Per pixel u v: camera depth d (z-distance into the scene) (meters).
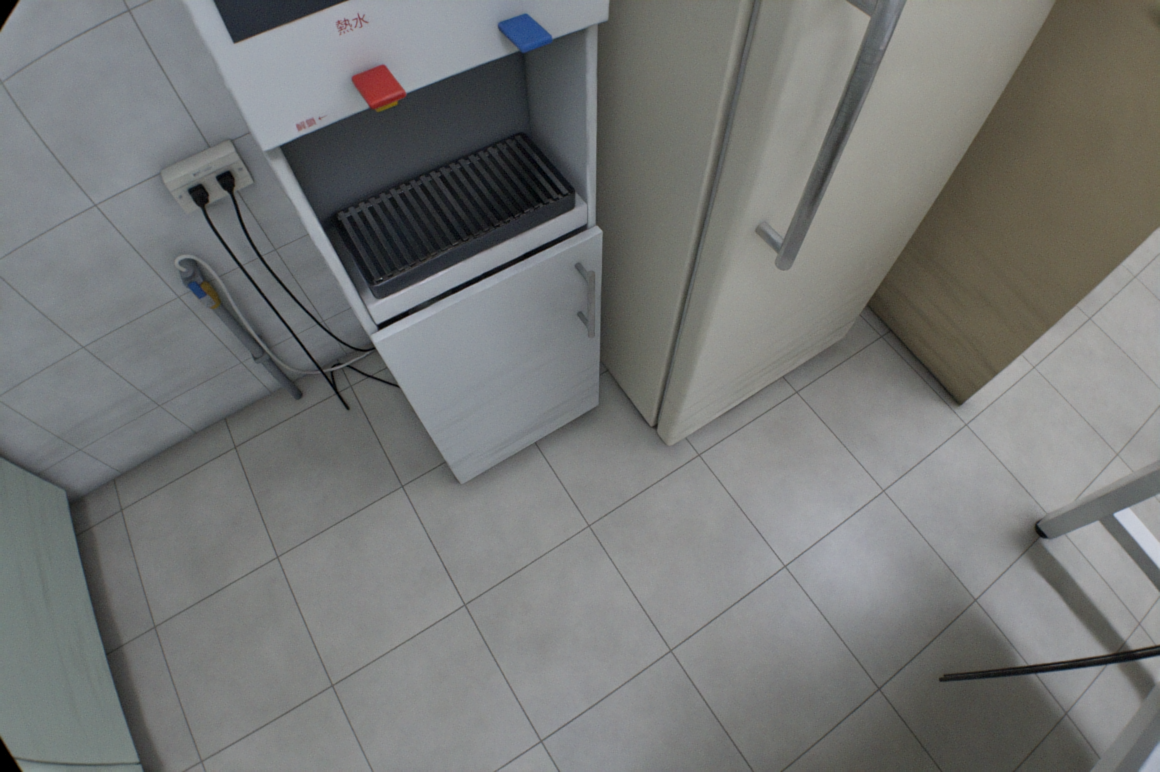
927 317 1.395
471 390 1.002
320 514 1.279
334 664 1.137
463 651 1.158
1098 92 0.833
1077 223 0.970
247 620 1.169
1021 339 1.186
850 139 0.686
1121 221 0.897
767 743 1.088
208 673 1.115
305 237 1.136
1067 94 0.879
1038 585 1.229
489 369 0.983
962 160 1.119
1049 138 0.944
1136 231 0.881
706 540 1.271
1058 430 1.407
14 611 0.839
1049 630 1.183
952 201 1.185
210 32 0.392
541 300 0.913
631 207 0.900
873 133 0.707
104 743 0.879
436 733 1.086
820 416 1.414
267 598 1.191
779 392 1.442
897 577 1.239
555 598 1.210
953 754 1.073
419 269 0.742
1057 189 0.974
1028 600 1.213
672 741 1.089
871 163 0.770
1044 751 1.068
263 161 0.965
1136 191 0.852
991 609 1.206
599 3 0.564
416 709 1.105
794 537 1.277
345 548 1.246
